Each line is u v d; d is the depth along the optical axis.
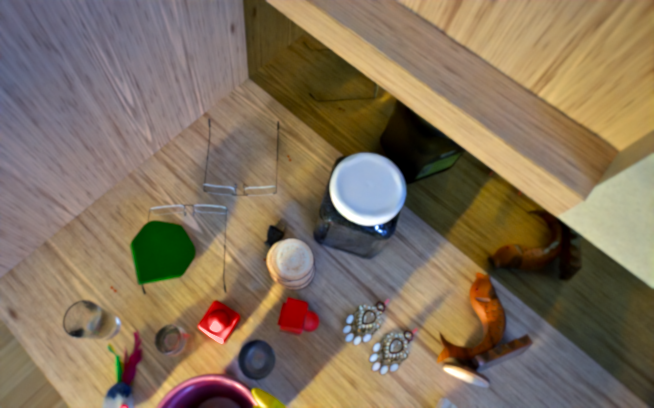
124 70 0.603
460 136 0.451
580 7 0.352
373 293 0.713
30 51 0.476
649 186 0.355
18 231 0.655
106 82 0.592
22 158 0.567
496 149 0.427
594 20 0.351
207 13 0.657
